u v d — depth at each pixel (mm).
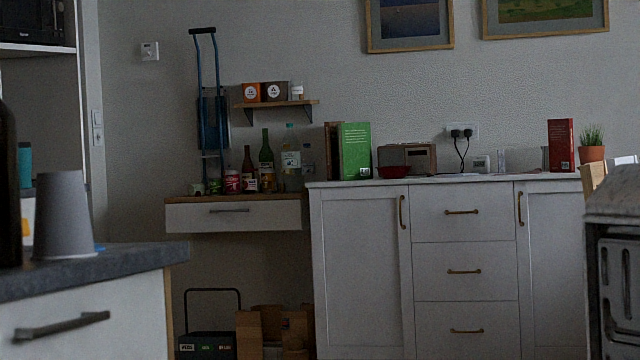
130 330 2137
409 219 6645
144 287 2180
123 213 7596
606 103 6726
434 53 6993
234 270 7397
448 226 6584
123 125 7574
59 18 6089
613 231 2904
